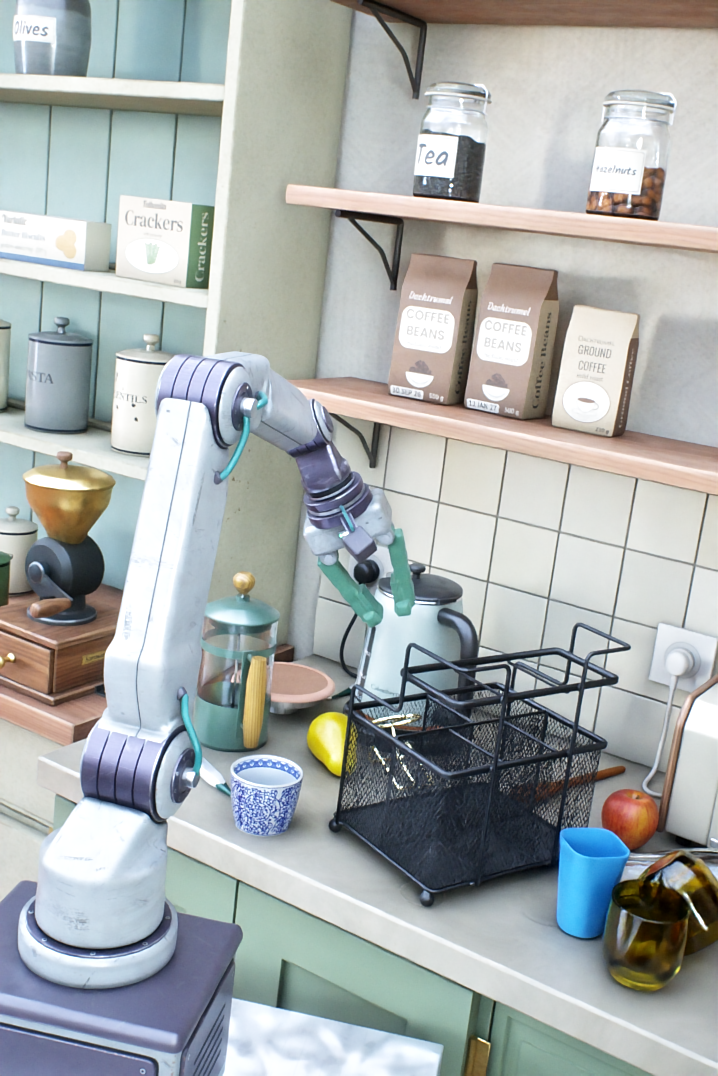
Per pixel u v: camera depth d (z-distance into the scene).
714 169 1.598
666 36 1.606
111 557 2.263
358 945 1.349
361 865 1.388
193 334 2.079
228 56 1.668
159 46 2.027
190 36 1.990
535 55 1.707
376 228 1.887
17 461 2.363
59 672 1.729
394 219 1.803
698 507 1.651
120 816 0.965
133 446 1.942
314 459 1.232
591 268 1.709
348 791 1.566
